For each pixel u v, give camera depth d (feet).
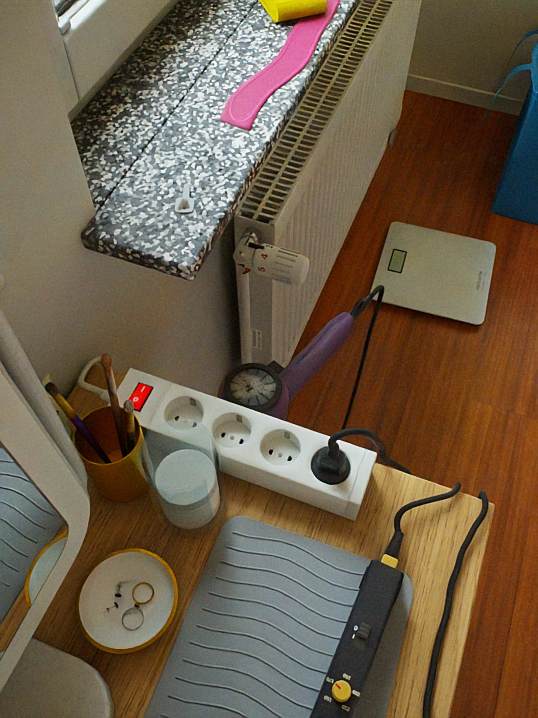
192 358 3.731
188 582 2.030
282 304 3.915
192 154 2.420
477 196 6.586
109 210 2.257
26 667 1.822
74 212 2.136
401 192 6.607
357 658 1.797
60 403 1.842
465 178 6.730
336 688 1.736
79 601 1.935
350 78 3.876
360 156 4.883
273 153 3.502
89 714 1.761
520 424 5.172
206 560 2.068
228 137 2.475
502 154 6.940
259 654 1.913
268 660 1.905
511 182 6.073
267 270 3.133
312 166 3.539
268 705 1.841
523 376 5.418
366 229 6.321
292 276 3.109
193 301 3.456
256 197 3.298
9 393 1.308
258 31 2.869
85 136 2.471
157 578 2.008
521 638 4.302
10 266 1.908
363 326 5.684
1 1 1.563
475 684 4.150
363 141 4.798
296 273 3.098
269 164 3.453
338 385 5.354
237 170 2.375
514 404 5.271
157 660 1.908
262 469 2.094
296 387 2.727
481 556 2.083
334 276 5.992
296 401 5.268
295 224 3.621
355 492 2.053
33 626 1.650
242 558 2.066
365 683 1.874
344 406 5.246
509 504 4.808
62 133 1.946
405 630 1.959
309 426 5.145
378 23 4.181
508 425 5.166
